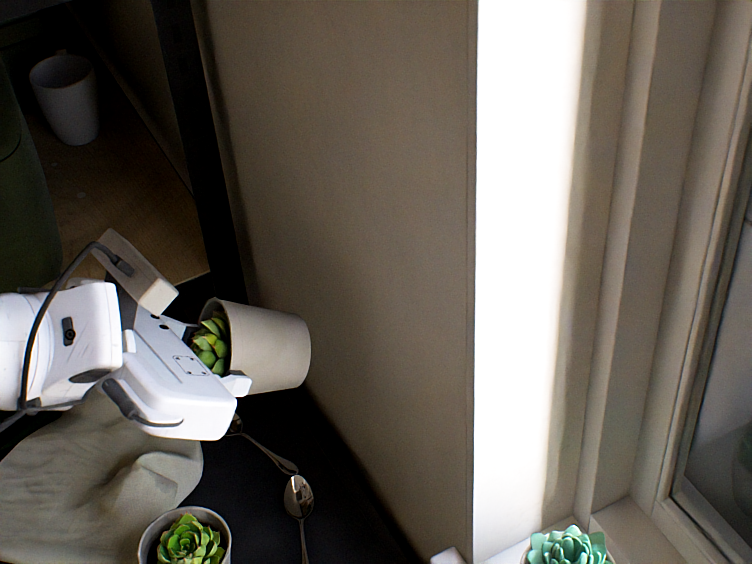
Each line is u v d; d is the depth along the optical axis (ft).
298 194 3.481
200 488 3.973
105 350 2.589
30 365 2.620
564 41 2.151
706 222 2.476
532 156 2.311
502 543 3.305
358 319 3.405
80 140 4.895
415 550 3.834
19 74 4.976
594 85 2.271
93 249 2.895
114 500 3.816
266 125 3.513
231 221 4.192
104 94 5.204
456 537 3.340
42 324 2.656
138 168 4.791
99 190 4.696
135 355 2.841
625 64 2.278
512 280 2.538
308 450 4.069
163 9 3.514
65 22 5.684
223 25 3.525
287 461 4.028
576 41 2.167
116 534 3.758
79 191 4.698
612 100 2.326
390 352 3.238
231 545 3.798
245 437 4.097
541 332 2.724
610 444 3.093
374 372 3.465
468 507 3.127
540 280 2.591
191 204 4.601
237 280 4.395
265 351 3.128
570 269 2.623
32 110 5.119
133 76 5.227
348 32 2.597
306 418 4.176
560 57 2.173
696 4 2.157
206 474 4.015
